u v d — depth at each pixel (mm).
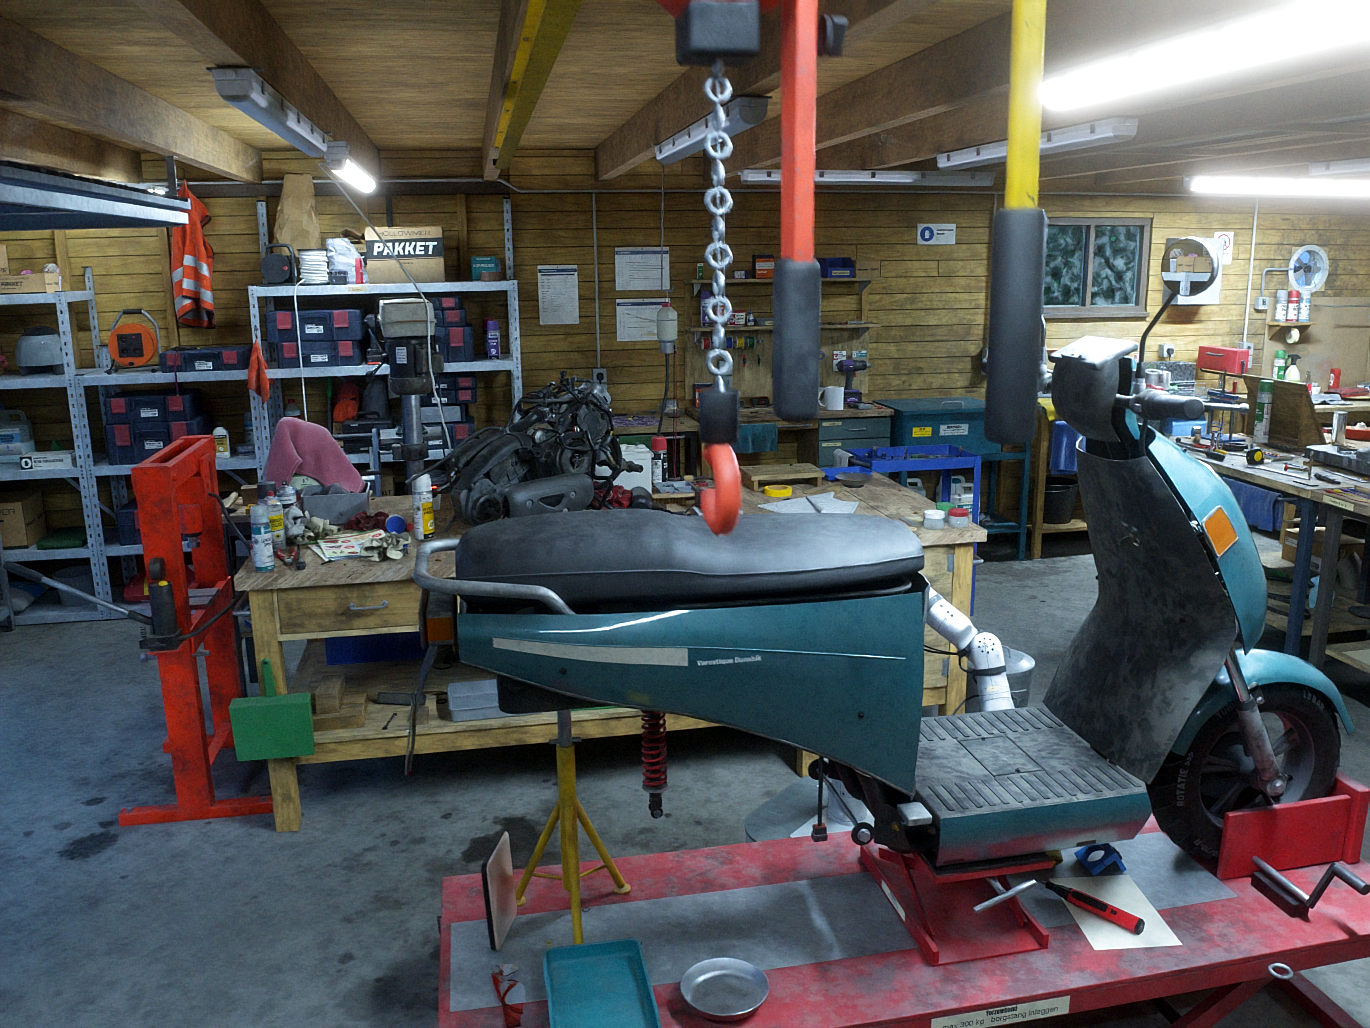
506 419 6056
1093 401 1856
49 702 4358
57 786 3646
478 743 3427
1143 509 1884
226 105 3879
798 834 2734
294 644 5019
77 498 5698
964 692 3720
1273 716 4089
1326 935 1960
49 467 5194
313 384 5812
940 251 6286
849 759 1806
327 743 3331
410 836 3330
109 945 2780
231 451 5581
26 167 2437
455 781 3685
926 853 1944
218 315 5639
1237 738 2209
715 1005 1803
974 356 6481
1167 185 6475
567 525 1746
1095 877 2173
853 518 1896
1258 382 5059
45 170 2551
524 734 3451
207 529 3753
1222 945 1943
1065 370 1906
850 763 1810
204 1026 2481
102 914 2916
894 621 1758
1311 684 2098
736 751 3889
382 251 5264
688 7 556
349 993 2603
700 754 3869
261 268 5192
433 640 1716
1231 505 1872
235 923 2882
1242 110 3443
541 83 2015
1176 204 6513
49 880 3077
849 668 1740
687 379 6137
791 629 1712
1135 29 2068
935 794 1909
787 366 614
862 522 1876
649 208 5910
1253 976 1923
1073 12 2276
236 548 4194
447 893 2155
